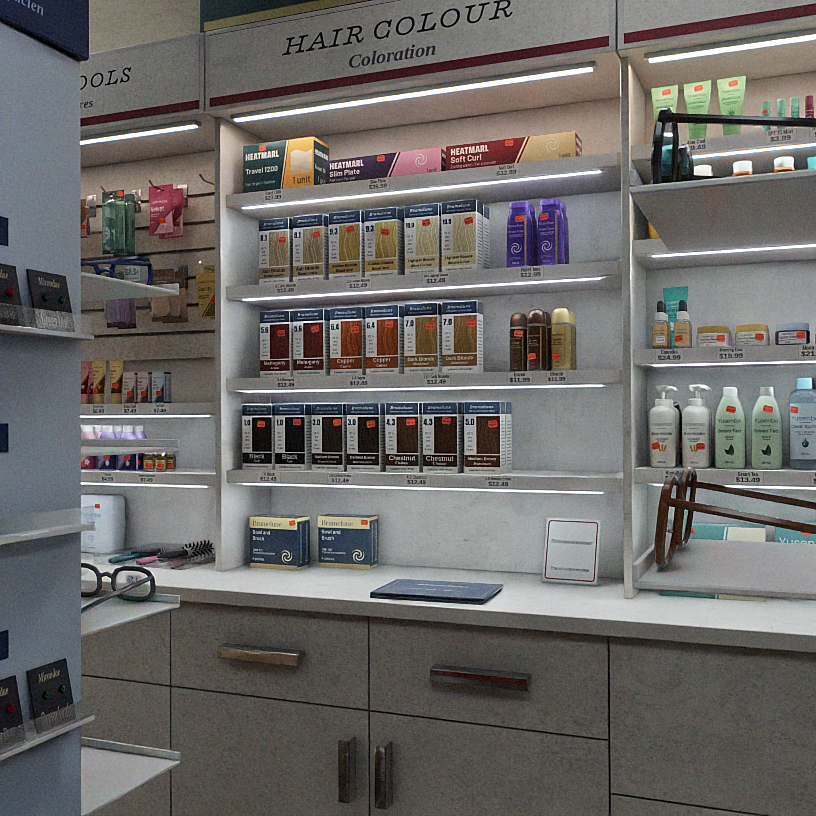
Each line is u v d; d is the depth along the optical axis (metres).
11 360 0.726
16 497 0.729
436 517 2.340
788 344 1.859
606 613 1.786
